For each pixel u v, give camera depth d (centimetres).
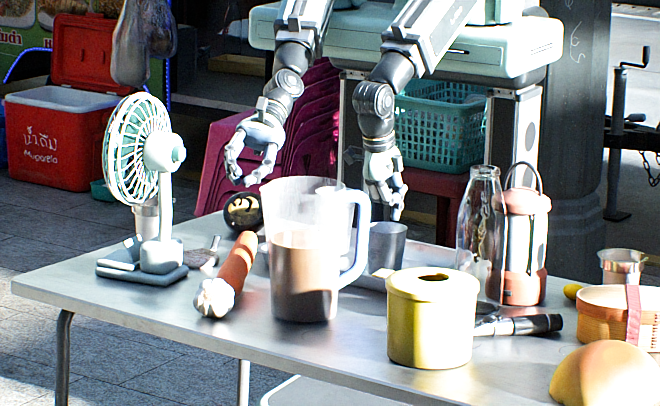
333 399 353.4
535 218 257.1
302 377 365.8
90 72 642.6
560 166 436.7
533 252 258.4
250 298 260.6
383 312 255.7
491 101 346.3
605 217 602.7
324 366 232.1
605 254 259.9
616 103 594.6
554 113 432.3
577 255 442.2
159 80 630.1
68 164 618.1
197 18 784.0
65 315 266.7
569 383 218.8
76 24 640.5
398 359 233.0
